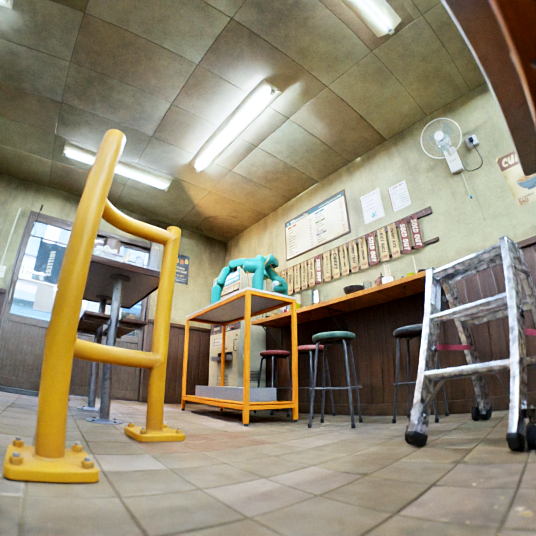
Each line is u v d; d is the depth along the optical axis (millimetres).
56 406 615
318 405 2538
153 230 1489
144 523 406
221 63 1906
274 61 1890
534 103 297
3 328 2514
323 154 2825
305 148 2759
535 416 609
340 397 2392
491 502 375
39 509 363
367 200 2636
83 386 2929
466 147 1899
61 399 632
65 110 2170
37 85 1866
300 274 3167
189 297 4024
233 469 809
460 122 1956
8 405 1372
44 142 2492
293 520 453
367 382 2224
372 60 1809
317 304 2420
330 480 684
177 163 2967
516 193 1549
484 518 329
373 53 1755
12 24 1321
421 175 2210
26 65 1667
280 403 2149
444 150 2058
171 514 459
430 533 333
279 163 2979
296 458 945
